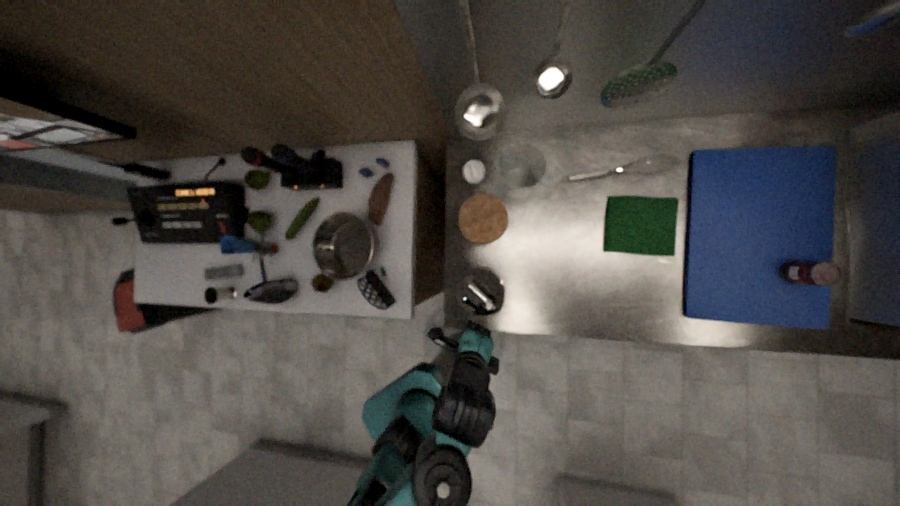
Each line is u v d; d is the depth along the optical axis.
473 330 0.513
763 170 0.691
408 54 0.527
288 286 0.950
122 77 0.608
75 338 2.544
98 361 2.477
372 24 0.461
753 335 0.701
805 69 0.547
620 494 1.520
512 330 0.827
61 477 2.556
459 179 0.868
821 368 1.395
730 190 0.705
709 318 0.710
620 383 1.586
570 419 1.640
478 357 0.469
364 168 0.886
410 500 0.336
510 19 0.443
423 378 0.898
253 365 2.123
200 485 1.669
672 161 0.745
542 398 1.675
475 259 0.853
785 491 1.418
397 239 0.909
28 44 0.516
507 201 0.836
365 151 0.938
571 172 0.798
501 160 0.841
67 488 2.537
